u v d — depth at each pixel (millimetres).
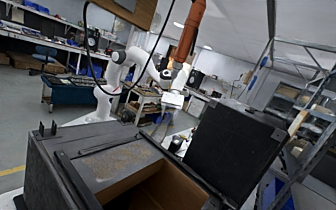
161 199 700
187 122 4421
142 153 599
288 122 4320
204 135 687
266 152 552
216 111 651
